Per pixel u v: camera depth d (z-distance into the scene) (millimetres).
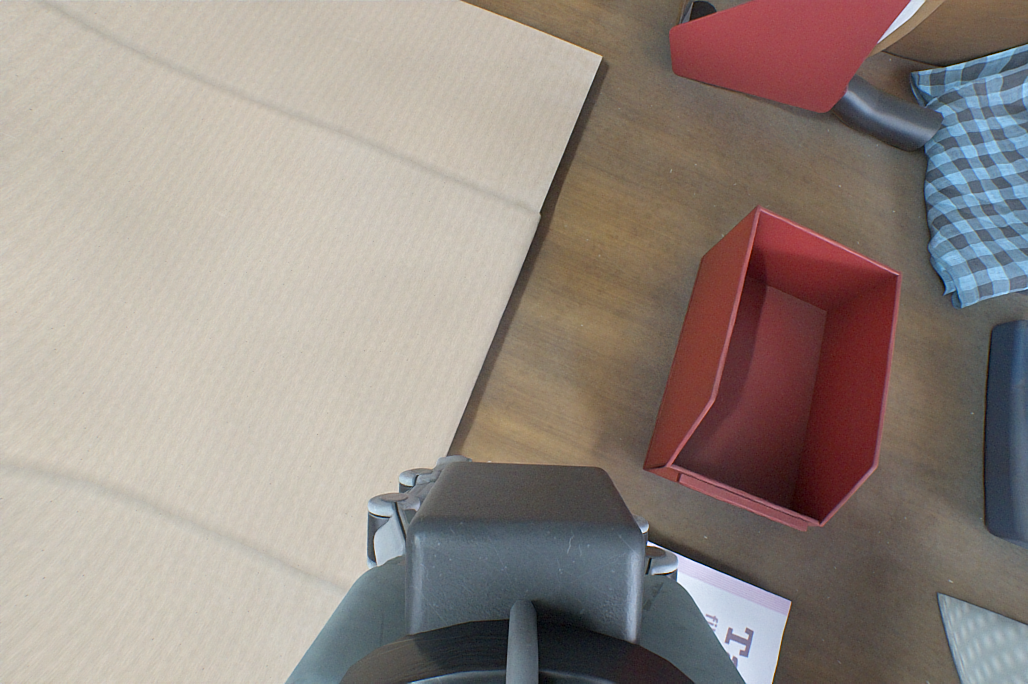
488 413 343
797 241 338
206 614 277
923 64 489
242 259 333
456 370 333
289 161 356
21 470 285
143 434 296
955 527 368
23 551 276
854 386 332
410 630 70
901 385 393
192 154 347
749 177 424
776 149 437
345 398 319
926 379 398
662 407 354
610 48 440
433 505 76
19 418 291
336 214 350
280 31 384
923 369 400
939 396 395
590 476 95
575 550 69
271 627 280
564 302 371
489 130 385
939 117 432
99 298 313
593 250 386
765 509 313
